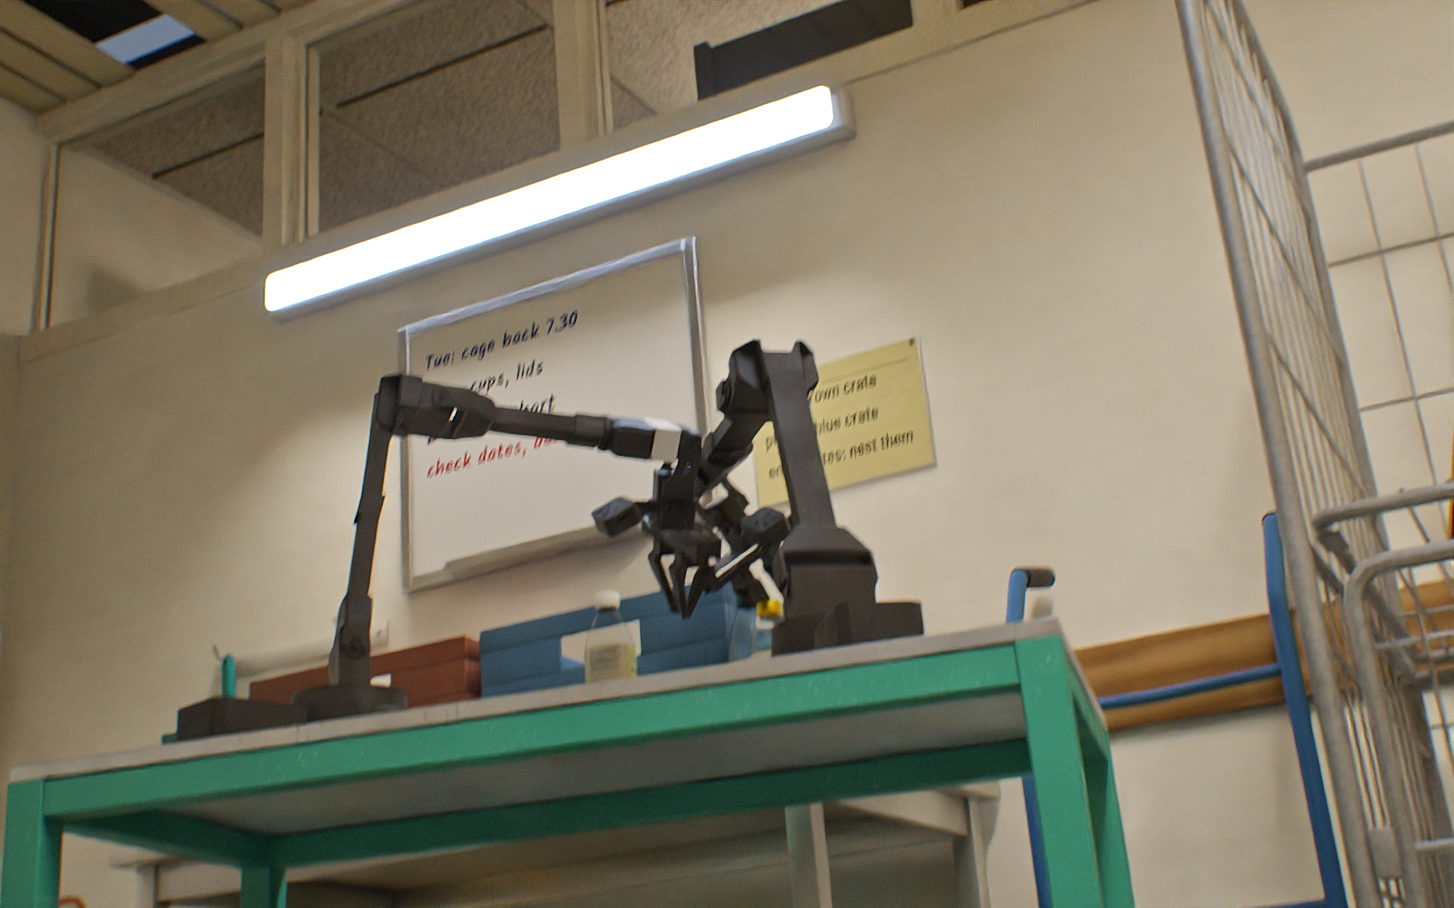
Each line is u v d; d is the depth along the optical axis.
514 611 3.069
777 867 2.708
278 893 2.143
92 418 3.701
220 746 1.712
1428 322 2.494
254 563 3.377
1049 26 2.914
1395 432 2.471
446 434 2.159
